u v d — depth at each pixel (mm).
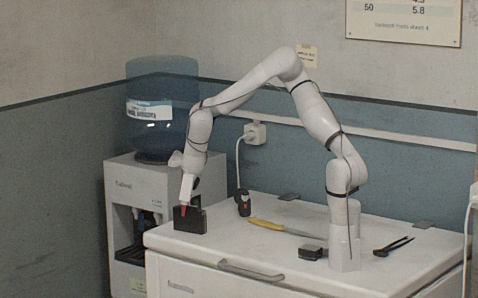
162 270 3220
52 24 3499
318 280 2823
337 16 3395
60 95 3575
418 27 3206
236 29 3679
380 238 3124
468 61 3131
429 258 2946
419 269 2862
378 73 3343
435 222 3245
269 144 3699
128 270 3683
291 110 3602
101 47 3704
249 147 3762
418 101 3272
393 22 3259
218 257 3045
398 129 3342
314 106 2906
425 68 3230
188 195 3140
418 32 3210
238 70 3715
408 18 3222
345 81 3431
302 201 3514
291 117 3600
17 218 3495
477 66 3115
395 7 3242
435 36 3176
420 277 2835
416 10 3198
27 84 3447
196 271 3125
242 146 3783
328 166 2812
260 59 3640
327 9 3414
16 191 3475
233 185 3853
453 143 3207
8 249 3482
